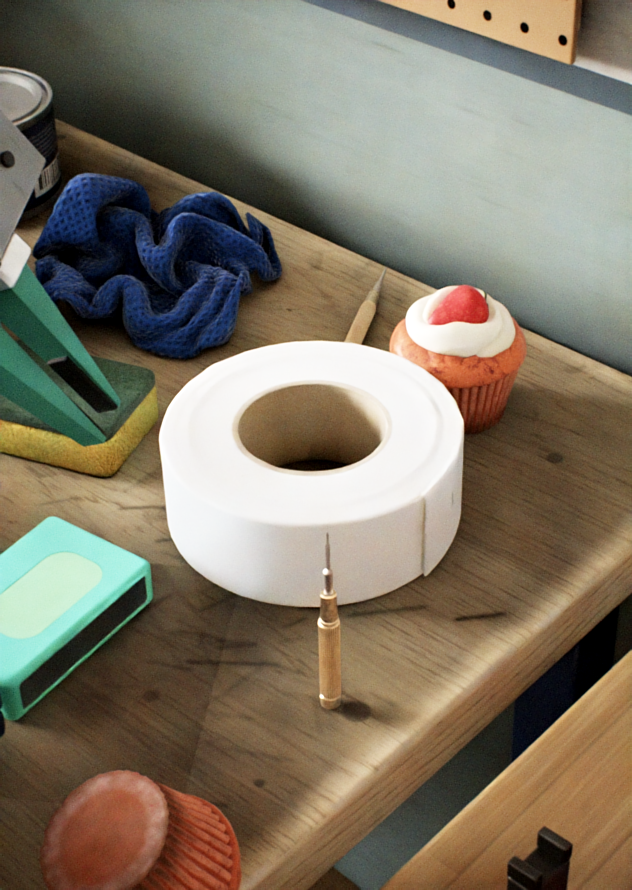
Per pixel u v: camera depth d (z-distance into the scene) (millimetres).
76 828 646
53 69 1272
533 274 1029
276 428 910
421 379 899
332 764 757
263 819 732
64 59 1256
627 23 898
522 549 871
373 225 1108
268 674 802
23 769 758
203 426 869
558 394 978
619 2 895
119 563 829
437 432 860
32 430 922
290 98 1106
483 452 936
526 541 875
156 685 798
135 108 1225
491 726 1275
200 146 1194
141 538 883
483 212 1034
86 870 632
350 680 798
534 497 904
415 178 1061
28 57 1287
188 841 639
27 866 715
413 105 1033
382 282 1078
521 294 1044
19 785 751
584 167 963
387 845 1461
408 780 780
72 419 638
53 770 757
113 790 650
